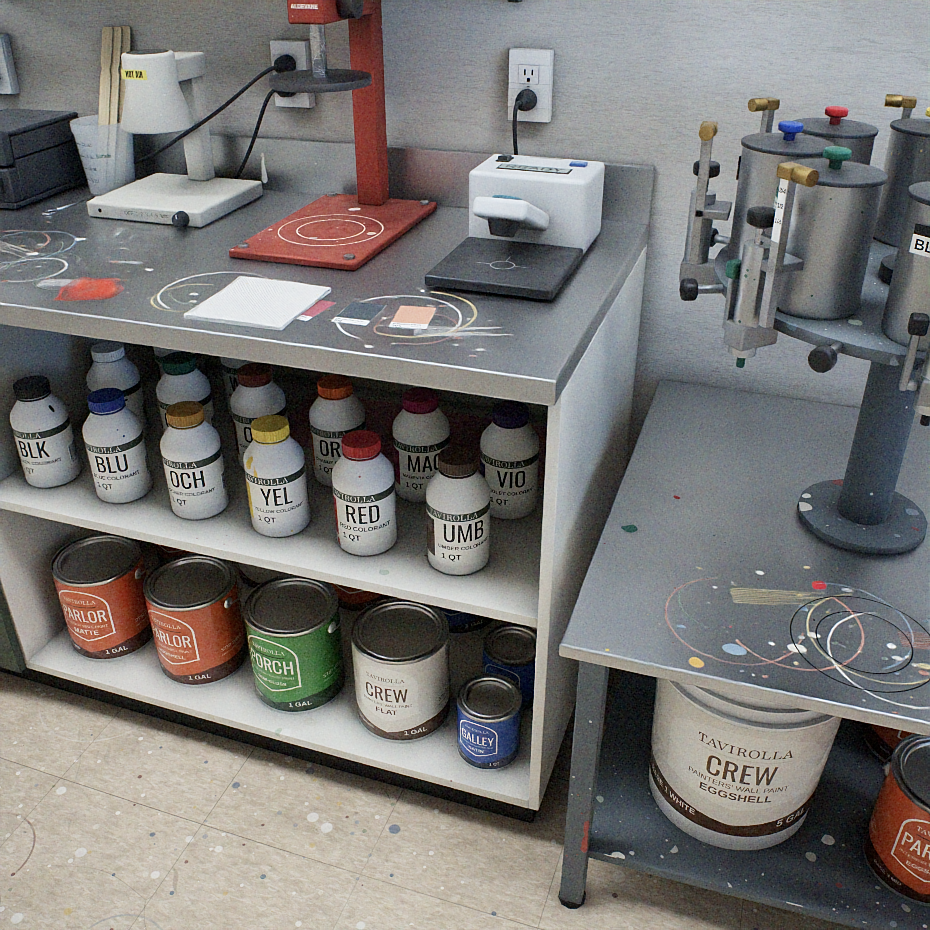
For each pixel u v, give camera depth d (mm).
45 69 1892
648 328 1749
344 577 1446
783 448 1536
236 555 1500
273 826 1644
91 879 1547
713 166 1178
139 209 1654
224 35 1734
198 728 1833
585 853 1432
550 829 1639
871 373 1241
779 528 1340
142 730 1835
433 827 1643
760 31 1448
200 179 1792
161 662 1782
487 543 1447
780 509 1382
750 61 1474
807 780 1388
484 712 1562
